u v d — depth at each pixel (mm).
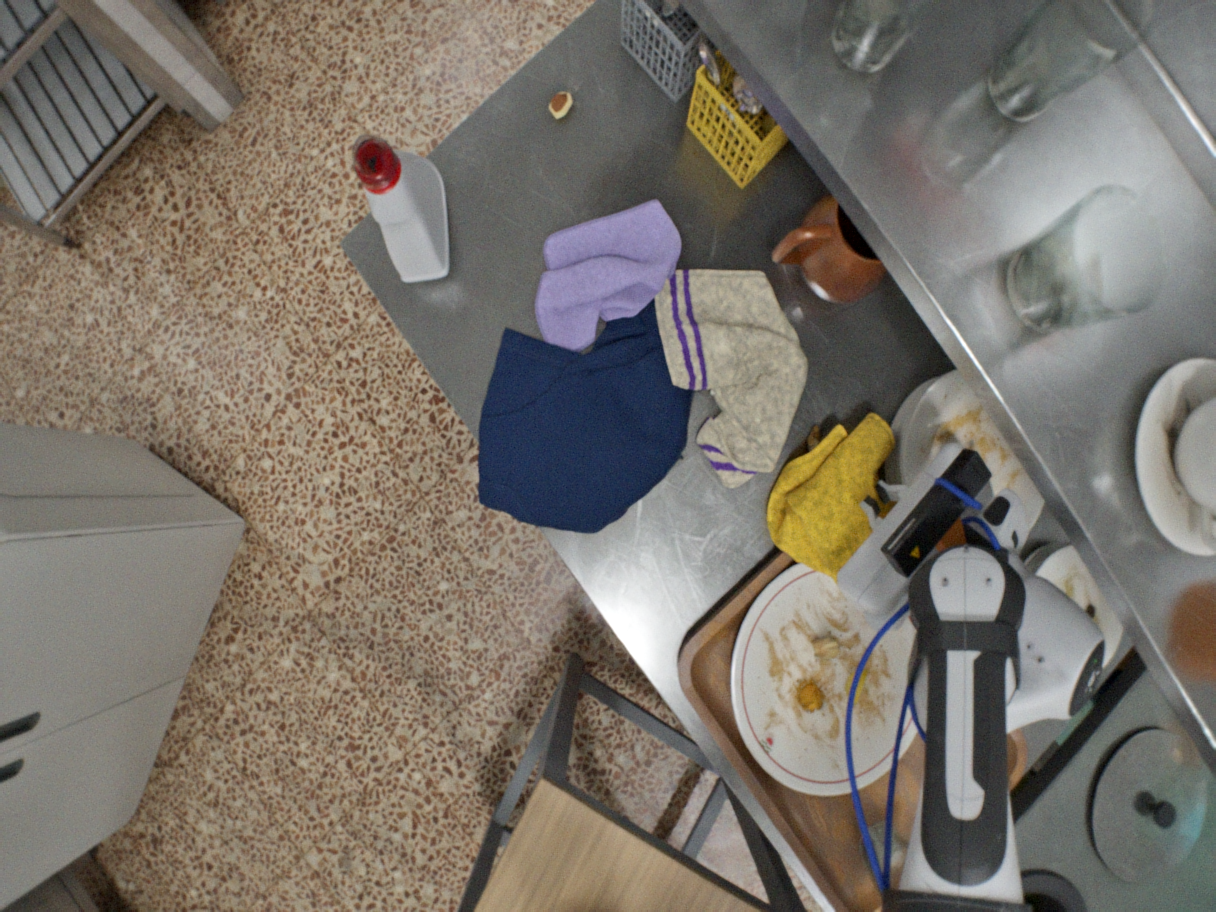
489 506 976
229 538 1751
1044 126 515
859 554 816
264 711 1817
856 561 814
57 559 1127
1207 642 504
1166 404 495
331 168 1859
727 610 923
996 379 510
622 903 979
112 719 1503
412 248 865
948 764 505
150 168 1859
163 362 1843
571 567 963
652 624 961
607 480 933
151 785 1809
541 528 965
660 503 966
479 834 1810
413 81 1866
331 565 1829
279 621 1824
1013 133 515
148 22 1447
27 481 1173
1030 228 513
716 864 1809
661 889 980
